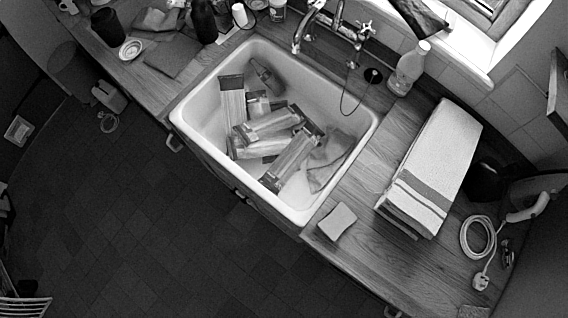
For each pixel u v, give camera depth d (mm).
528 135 671
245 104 1034
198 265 1506
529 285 560
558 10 350
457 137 710
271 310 1439
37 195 1563
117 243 1511
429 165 679
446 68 742
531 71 532
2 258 1343
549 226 622
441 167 679
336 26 782
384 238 715
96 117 1785
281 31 929
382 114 876
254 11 958
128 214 1576
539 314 440
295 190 986
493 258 695
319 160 1016
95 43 906
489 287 665
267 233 1584
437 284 673
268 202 780
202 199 1635
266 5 954
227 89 939
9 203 1489
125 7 971
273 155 978
